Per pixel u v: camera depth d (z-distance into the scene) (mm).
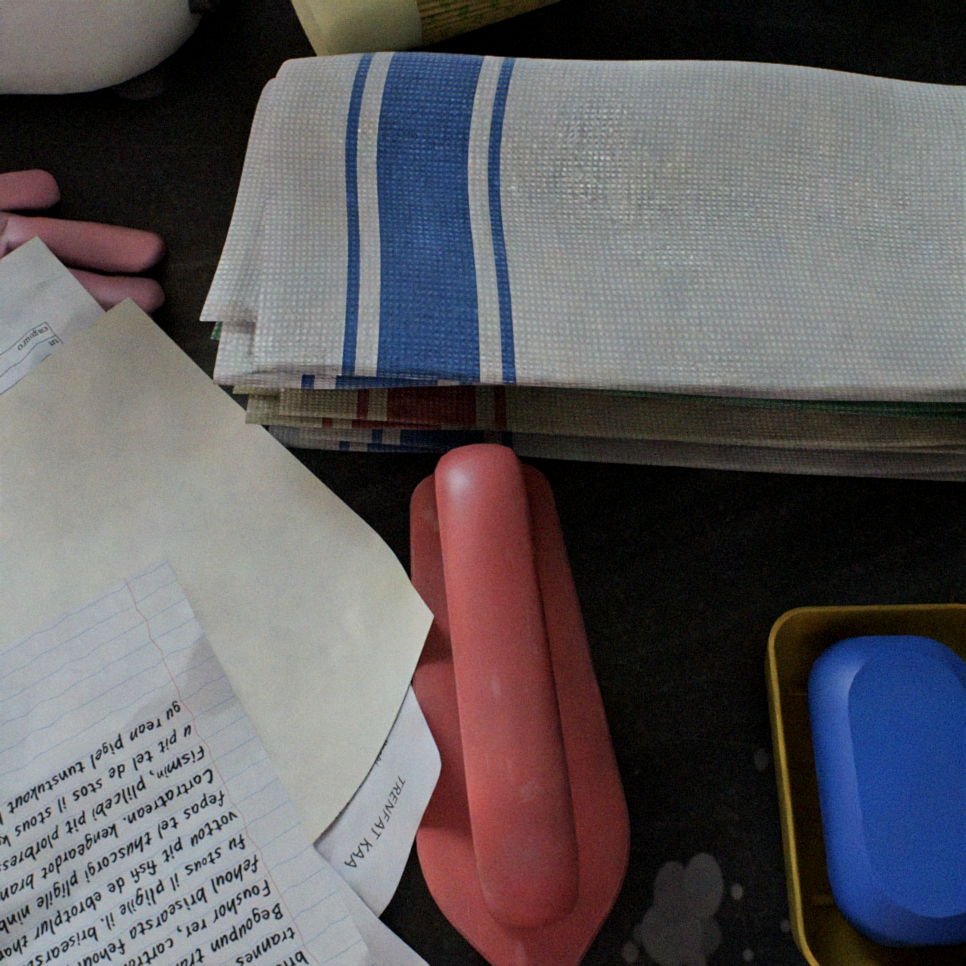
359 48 429
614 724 323
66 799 314
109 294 393
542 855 235
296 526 357
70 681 332
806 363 292
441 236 314
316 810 310
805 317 298
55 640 339
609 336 297
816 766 296
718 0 478
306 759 318
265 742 322
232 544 355
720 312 299
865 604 339
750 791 312
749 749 318
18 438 366
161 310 404
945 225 308
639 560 349
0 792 315
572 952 261
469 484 273
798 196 316
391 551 335
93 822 310
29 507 361
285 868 303
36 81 436
